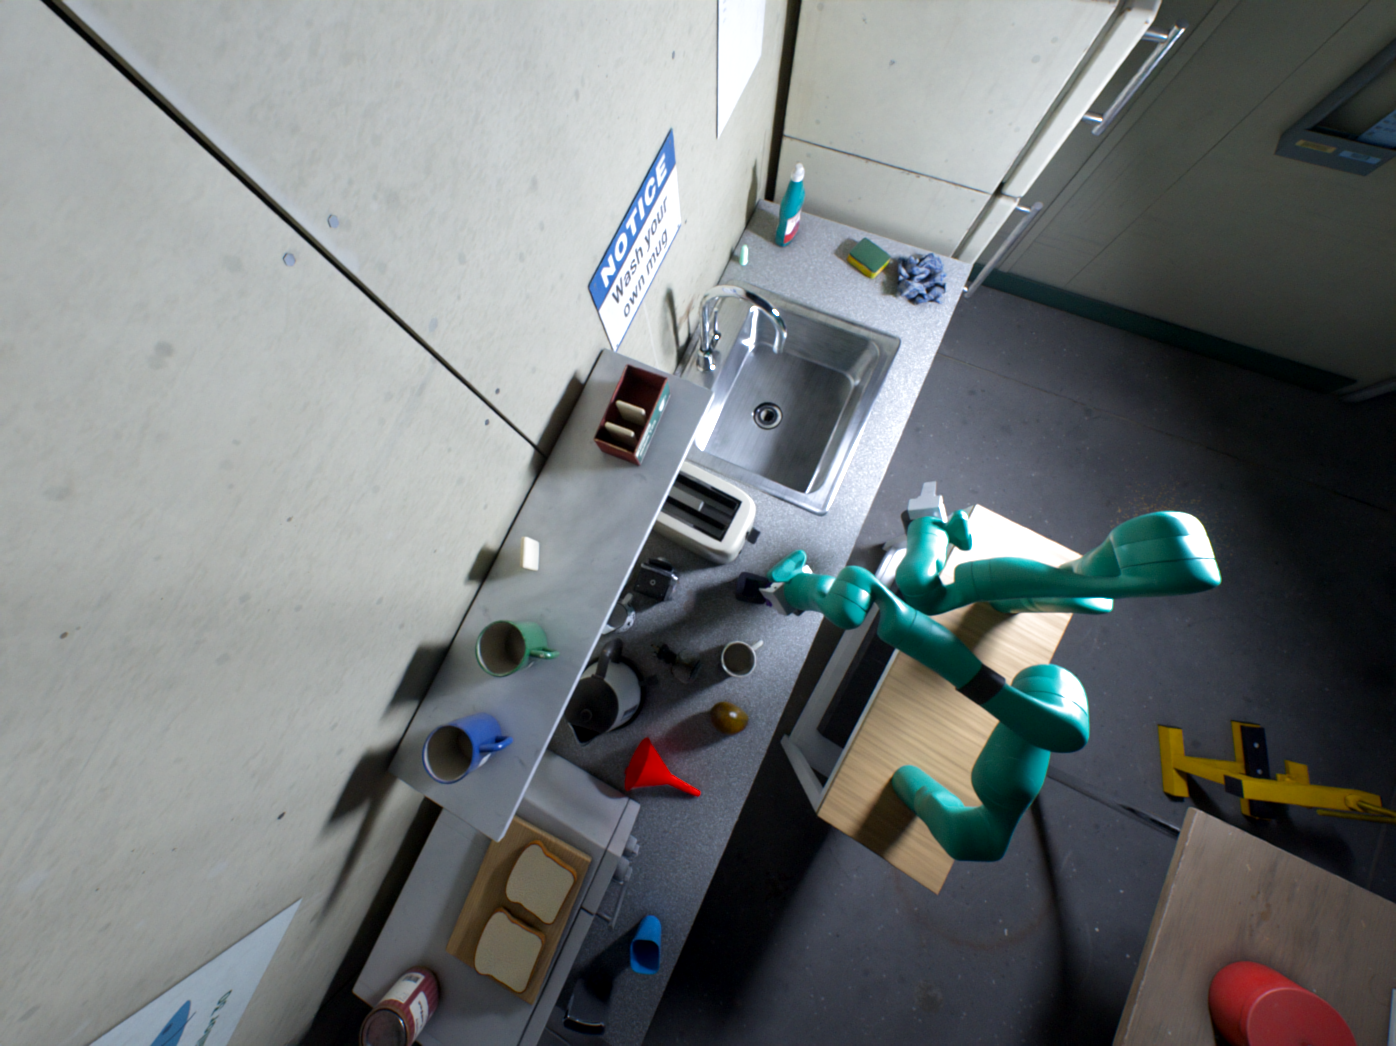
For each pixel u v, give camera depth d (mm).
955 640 743
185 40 259
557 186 583
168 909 496
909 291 1263
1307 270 1624
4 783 323
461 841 942
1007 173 1108
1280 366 1949
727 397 1504
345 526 500
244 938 628
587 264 716
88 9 227
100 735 365
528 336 656
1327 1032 1002
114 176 256
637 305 935
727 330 1357
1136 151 1539
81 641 329
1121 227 1759
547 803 960
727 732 1110
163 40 252
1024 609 1174
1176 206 1625
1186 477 1981
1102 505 2001
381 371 461
